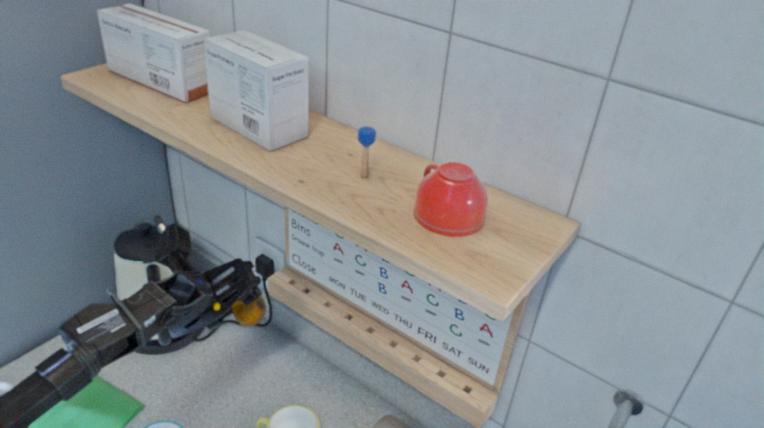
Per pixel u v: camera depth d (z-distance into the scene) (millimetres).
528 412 934
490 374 929
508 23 686
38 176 1063
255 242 1188
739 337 675
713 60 575
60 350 663
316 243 1061
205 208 1273
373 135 742
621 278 735
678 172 640
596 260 746
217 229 1279
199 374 1151
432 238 685
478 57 728
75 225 1162
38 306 1168
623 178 680
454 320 928
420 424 1094
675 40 588
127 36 933
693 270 675
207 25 1015
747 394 698
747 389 696
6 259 1076
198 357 1185
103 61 1075
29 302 1148
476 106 758
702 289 678
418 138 838
